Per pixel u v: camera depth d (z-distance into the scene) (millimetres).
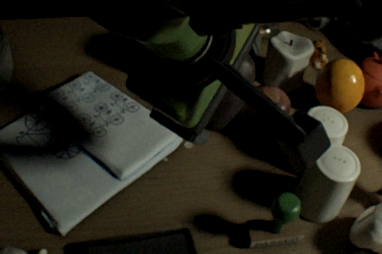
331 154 347
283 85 547
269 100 210
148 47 202
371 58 535
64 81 543
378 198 361
